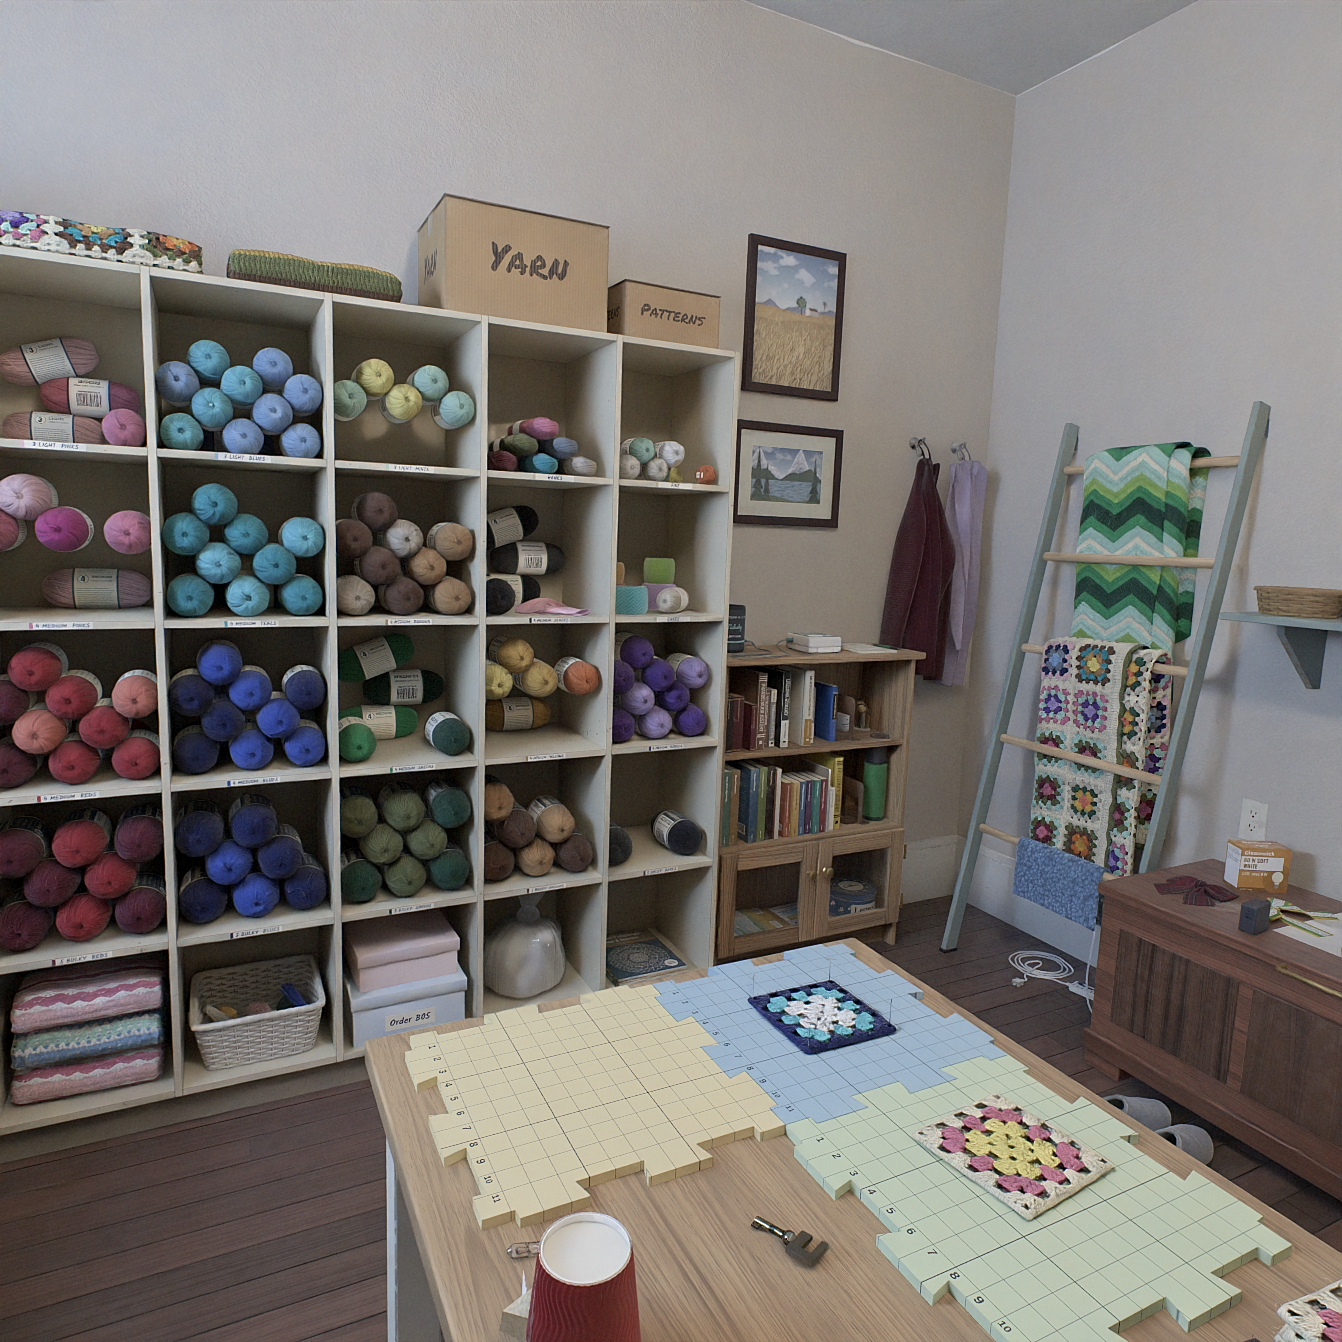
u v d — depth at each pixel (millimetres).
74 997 1909
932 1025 1082
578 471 2254
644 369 2563
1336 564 2283
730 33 2625
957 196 3074
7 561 2000
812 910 2836
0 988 1910
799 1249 733
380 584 2085
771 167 2743
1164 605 2603
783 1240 746
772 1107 915
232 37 2080
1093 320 2885
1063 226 2974
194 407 1848
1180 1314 685
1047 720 2826
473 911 2273
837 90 2809
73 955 1856
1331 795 2309
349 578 2064
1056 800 2815
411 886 2172
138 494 2094
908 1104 928
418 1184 804
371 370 1982
